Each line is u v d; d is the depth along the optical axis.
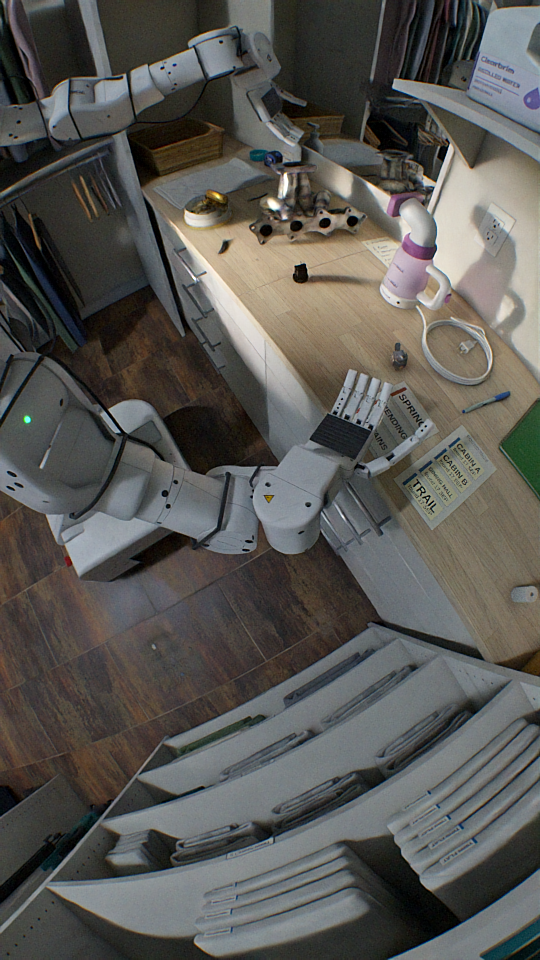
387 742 0.617
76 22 0.328
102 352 1.756
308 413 0.822
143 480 0.359
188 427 1.613
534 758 0.276
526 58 0.149
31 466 0.268
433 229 0.547
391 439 0.630
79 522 1.079
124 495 0.348
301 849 0.314
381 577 0.981
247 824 0.525
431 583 0.669
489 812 0.233
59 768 1.050
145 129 0.956
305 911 0.189
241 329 0.931
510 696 0.393
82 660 1.254
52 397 0.297
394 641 0.966
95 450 0.342
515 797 0.233
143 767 0.863
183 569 1.408
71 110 0.304
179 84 0.351
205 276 0.952
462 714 0.572
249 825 0.518
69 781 1.030
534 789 0.222
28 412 0.269
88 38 0.371
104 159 1.081
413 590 0.788
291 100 0.512
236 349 1.097
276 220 0.748
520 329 0.663
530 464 0.610
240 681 1.264
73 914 0.195
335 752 0.611
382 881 0.269
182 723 1.191
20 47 0.250
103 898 0.235
